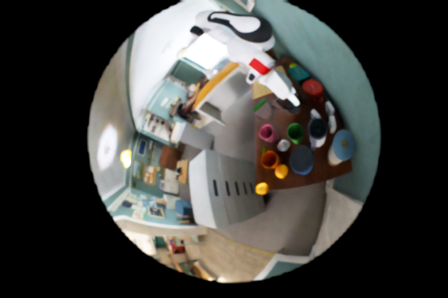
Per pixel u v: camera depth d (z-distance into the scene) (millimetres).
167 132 4075
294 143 417
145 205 1317
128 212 509
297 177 345
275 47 616
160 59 1674
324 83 289
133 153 2385
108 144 667
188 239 1783
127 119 1591
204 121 3505
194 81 5115
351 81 71
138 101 2035
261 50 209
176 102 4278
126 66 404
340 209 153
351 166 146
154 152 3321
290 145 429
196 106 1832
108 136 661
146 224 602
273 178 429
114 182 818
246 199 957
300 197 831
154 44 740
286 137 459
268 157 444
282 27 211
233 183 982
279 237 652
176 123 4091
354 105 103
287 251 391
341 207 152
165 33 692
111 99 484
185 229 1181
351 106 123
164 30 564
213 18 106
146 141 3085
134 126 2248
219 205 692
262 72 247
